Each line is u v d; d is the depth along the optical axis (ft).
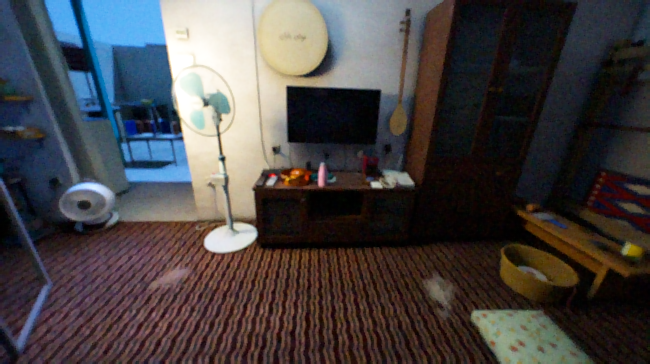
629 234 5.557
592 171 6.847
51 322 3.731
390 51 5.704
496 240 6.479
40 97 5.453
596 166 6.752
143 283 4.555
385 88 5.993
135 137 11.018
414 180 5.992
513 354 3.267
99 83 9.990
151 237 5.988
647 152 5.725
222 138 6.102
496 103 5.099
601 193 6.156
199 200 6.644
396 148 6.573
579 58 6.118
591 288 4.574
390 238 5.855
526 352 3.245
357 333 3.755
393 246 6.026
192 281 4.651
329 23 5.399
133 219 6.784
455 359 3.434
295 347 3.508
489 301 4.467
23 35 5.078
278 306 4.178
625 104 6.139
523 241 6.484
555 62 4.898
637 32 5.926
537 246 6.280
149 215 7.036
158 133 12.182
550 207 7.424
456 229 6.181
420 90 5.711
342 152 6.489
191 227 6.503
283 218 6.403
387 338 3.696
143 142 16.774
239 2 5.128
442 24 4.762
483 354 3.518
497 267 5.408
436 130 5.202
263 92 5.797
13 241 5.600
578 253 5.102
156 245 5.687
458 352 3.532
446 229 6.170
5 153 5.812
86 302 4.103
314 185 5.383
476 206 5.982
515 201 6.570
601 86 6.143
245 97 5.804
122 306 4.055
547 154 7.015
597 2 5.692
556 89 6.354
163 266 5.017
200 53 5.402
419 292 4.610
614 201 5.889
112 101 17.233
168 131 11.980
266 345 3.520
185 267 5.014
